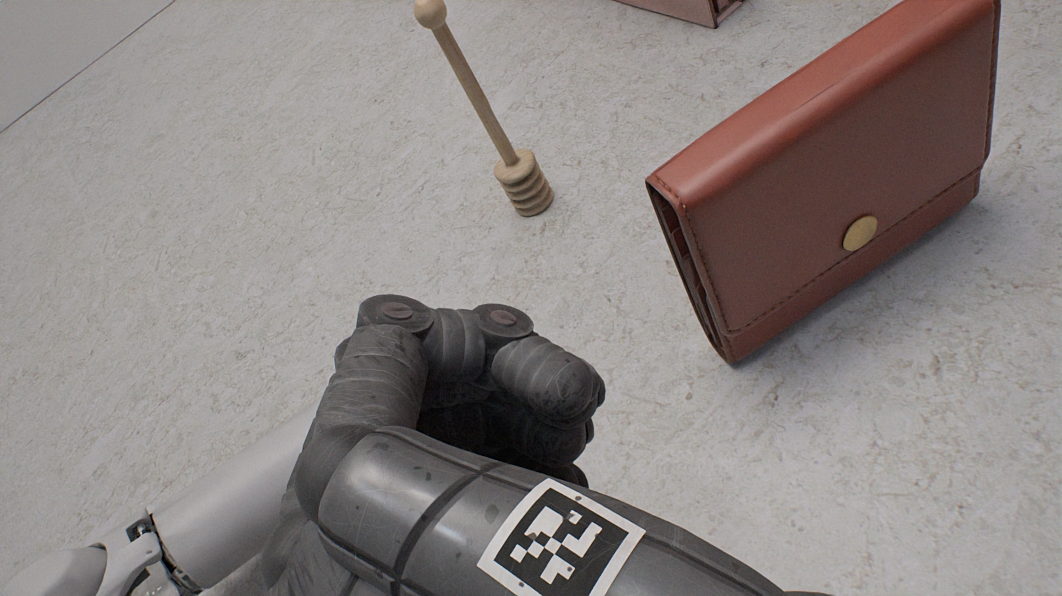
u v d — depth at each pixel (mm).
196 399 365
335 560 99
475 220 363
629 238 316
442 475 96
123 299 447
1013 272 242
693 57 373
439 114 433
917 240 262
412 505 93
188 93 598
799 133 197
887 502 215
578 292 309
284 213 435
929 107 212
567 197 347
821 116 197
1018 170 263
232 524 249
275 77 551
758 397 250
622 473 253
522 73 425
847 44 205
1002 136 274
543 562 87
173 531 245
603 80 391
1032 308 232
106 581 234
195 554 244
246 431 337
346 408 109
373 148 439
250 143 504
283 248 413
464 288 338
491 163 386
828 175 211
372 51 515
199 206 479
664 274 297
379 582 95
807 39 348
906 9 204
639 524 91
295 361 353
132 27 744
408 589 92
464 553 89
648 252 308
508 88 421
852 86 197
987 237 252
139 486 343
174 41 683
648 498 244
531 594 86
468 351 137
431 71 467
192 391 370
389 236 382
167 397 375
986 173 267
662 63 380
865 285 260
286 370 352
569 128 378
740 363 260
